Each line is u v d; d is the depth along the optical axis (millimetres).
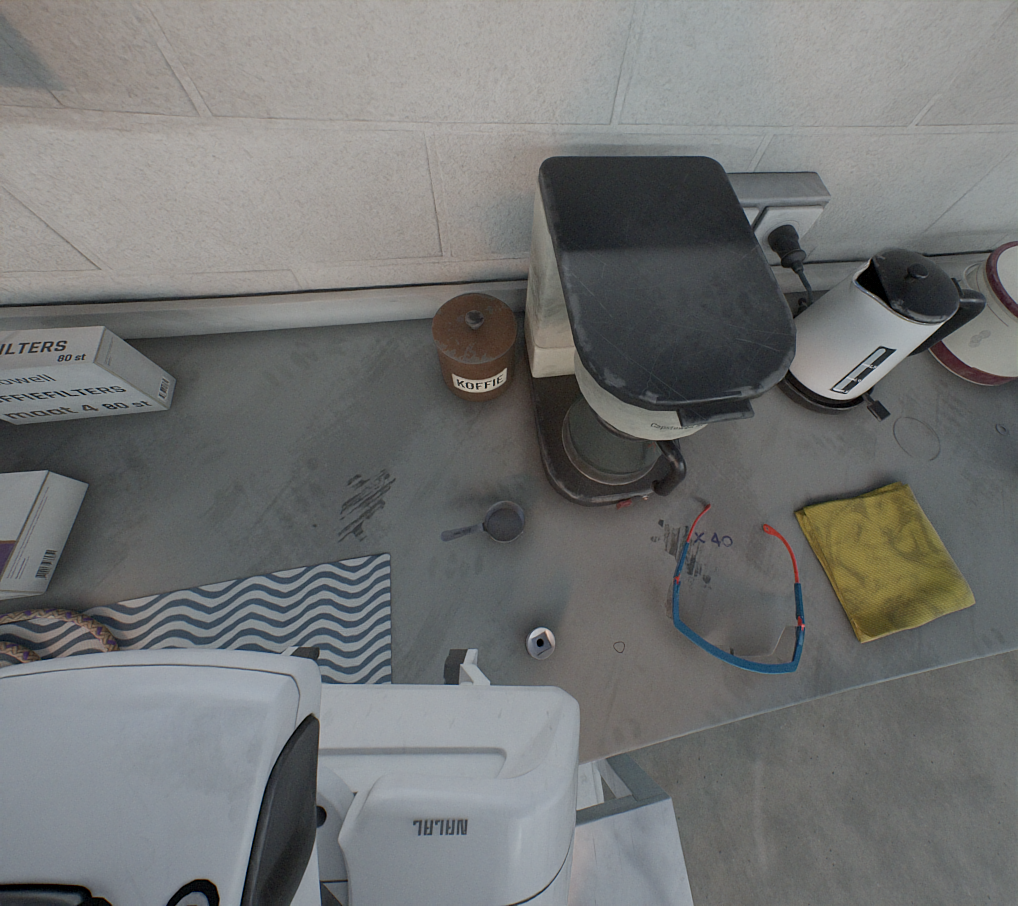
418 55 428
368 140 490
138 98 423
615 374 344
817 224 749
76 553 530
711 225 433
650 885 558
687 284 395
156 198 505
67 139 443
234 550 550
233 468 591
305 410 637
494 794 144
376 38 411
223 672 98
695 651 568
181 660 100
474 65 444
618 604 580
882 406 725
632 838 573
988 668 1480
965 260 885
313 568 551
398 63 431
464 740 176
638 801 601
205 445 599
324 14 391
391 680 513
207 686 94
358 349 690
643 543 619
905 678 1431
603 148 551
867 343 630
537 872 143
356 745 172
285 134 469
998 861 1268
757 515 658
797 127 579
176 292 624
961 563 669
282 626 521
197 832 85
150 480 572
